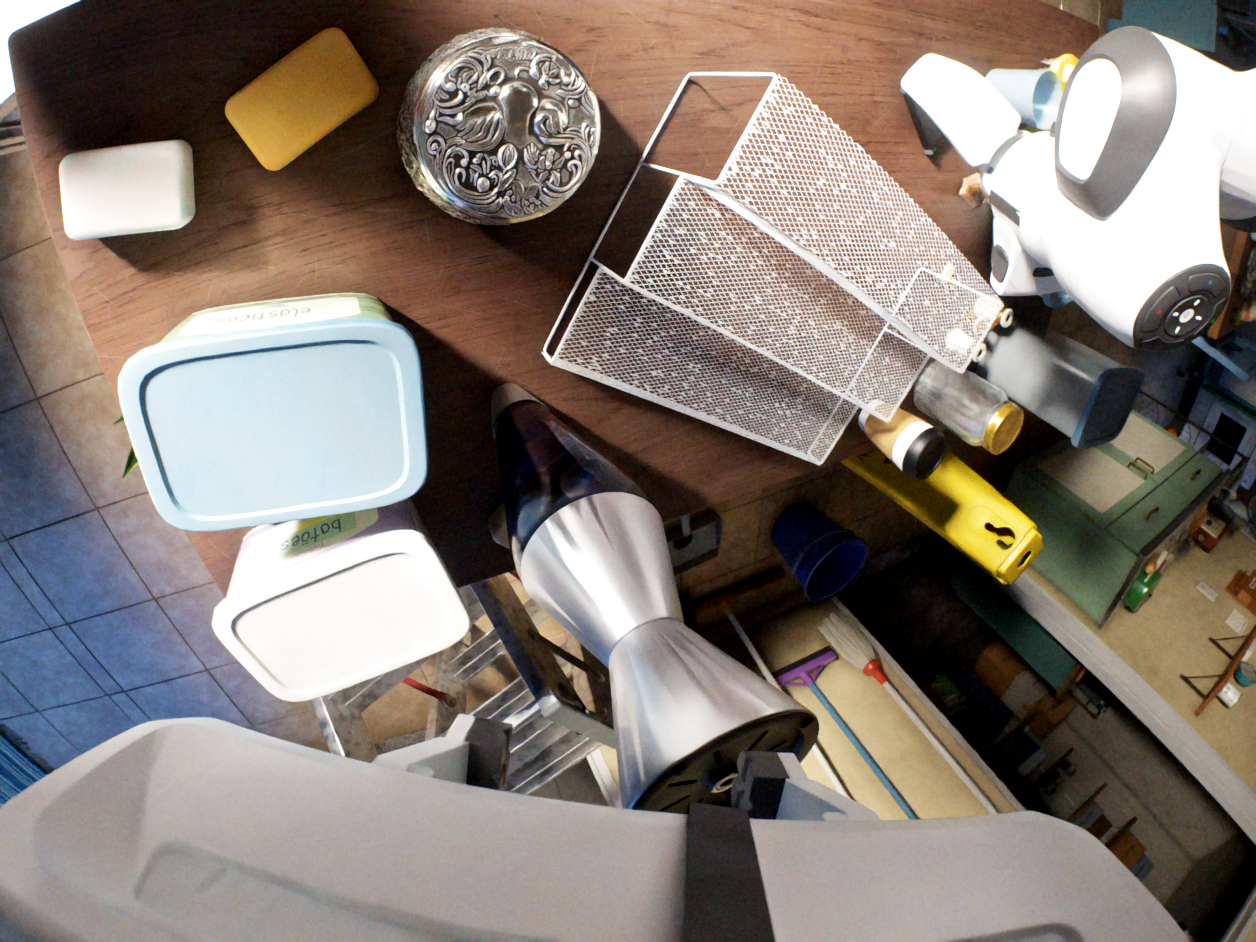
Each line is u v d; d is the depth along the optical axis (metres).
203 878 0.063
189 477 0.335
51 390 0.939
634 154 0.443
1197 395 3.351
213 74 0.299
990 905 0.073
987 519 0.895
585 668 0.990
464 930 0.067
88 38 0.245
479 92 0.326
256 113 0.302
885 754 1.720
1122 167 0.228
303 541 0.442
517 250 0.450
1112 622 1.981
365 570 0.426
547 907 0.073
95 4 0.235
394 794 0.094
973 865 0.084
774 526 2.032
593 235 0.467
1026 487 2.238
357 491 0.391
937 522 0.954
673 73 0.417
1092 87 0.230
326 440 0.363
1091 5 1.378
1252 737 1.379
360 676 0.477
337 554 0.415
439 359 0.473
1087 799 2.968
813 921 0.073
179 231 0.341
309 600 0.420
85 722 1.352
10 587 1.072
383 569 0.432
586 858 0.086
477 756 0.135
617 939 0.068
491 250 0.443
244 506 0.361
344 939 0.061
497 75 0.324
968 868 0.084
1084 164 0.250
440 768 0.127
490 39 0.312
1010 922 0.068
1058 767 3.359
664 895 0.078
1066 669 2.289
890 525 2.379
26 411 0.929
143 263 0.340
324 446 0.365
